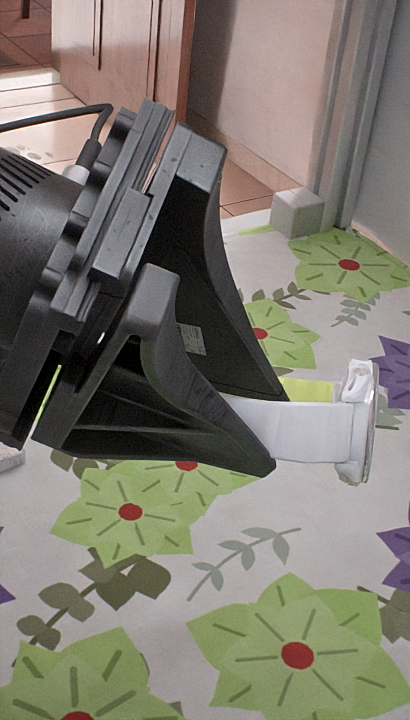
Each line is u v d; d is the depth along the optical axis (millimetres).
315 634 570
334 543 631
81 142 3020
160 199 267
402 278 918
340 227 986
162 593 583
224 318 322
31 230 275
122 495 647
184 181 275
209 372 354
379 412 748
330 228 977
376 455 706
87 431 336
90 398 290
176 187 278
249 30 2784
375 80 897
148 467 671
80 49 3169
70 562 595
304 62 2619
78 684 526
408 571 617
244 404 345
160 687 530
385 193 949
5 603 565
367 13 847
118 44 2928
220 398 314
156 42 2736
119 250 257
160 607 574
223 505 649
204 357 347
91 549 605
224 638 561
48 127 3087
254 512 646
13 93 3286
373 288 897
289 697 533
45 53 3635
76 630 555
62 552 601
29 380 289
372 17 852
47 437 323
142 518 632
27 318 258
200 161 278
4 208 274
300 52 2622
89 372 283
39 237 276
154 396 316
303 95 2659
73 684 526
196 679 536
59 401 297
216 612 575
